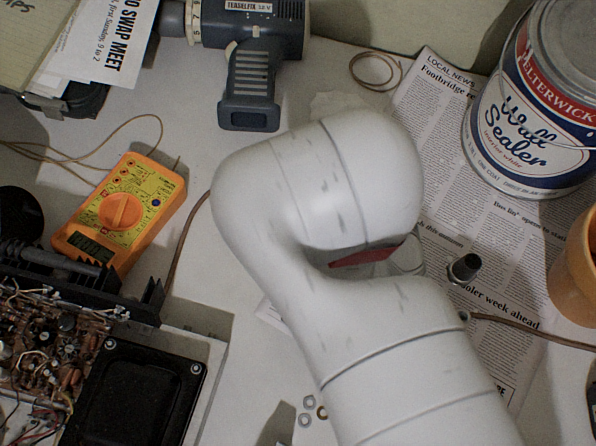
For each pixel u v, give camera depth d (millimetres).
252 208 282
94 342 595
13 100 763
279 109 733
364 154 288
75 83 695
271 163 291
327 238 294
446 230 752
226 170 300
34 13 691
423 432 236
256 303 694
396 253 462
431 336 253
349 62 833
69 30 698
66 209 716
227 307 689
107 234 676
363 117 298
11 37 676
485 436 237
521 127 681
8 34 677
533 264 745
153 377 548
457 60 866
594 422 669
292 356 675
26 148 741
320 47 840
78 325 607
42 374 587
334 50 840
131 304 568
